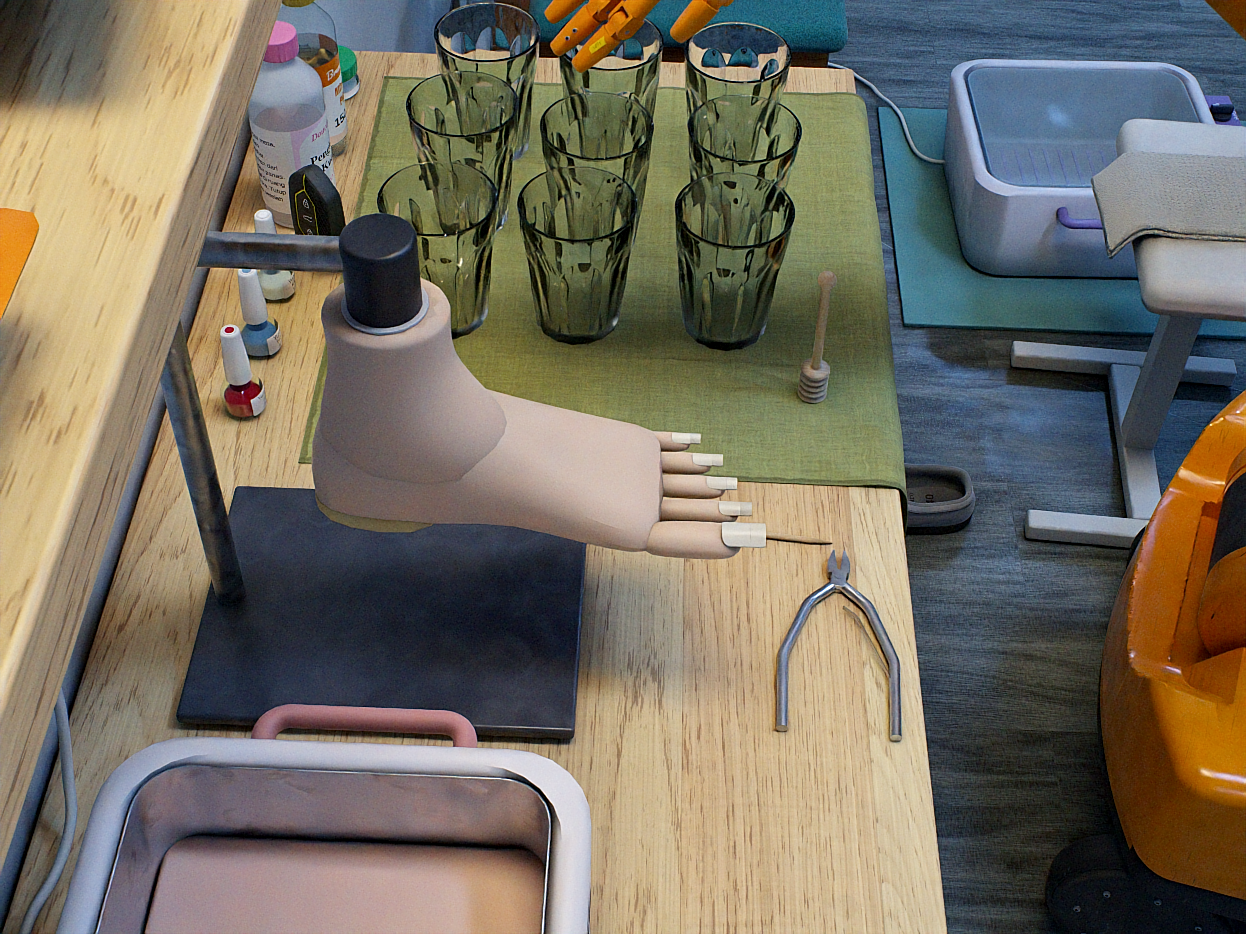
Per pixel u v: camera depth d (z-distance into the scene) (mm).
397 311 803
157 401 1122
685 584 1028
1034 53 2781
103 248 299
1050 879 1609
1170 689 1435
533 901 786
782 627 1006
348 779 768
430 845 806
